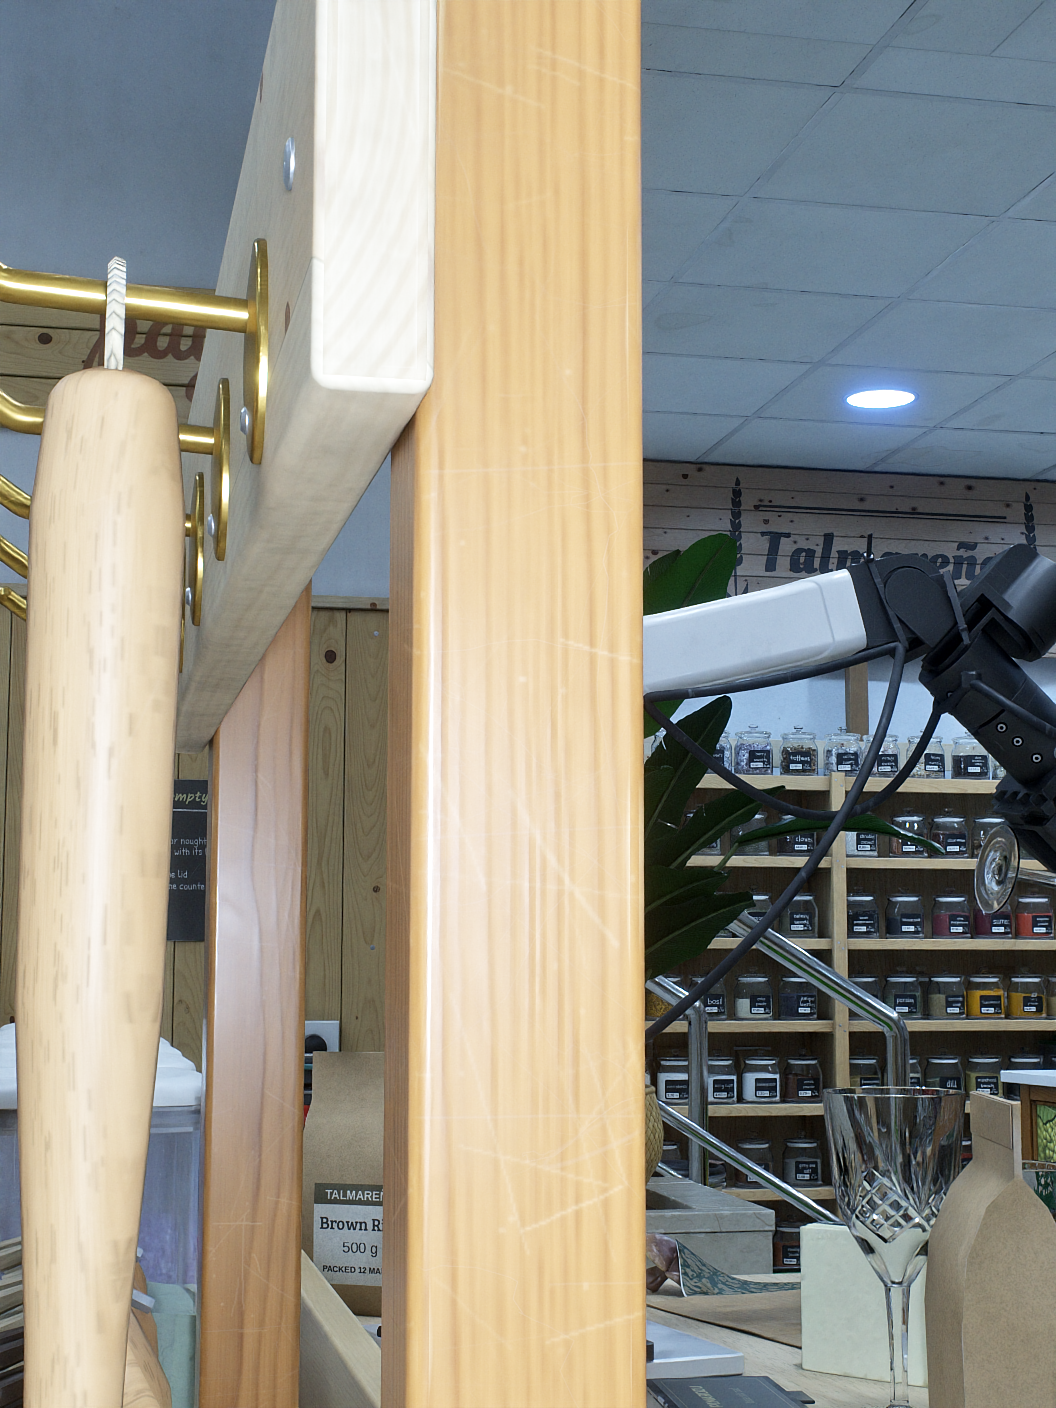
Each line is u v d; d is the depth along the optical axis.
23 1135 0.353
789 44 3.874
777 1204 6.940
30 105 3.532
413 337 0.300
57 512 0.361
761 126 4.254
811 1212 3.861
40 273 0.373
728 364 5.950
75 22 3.565
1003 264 5.093
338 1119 1.597
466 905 0.312
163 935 0.363
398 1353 0.312
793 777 6.808
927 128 4.264
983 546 7.274
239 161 3.597
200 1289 0.766
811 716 7.196
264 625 0.511
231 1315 0.762
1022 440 6.813
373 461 0.343
